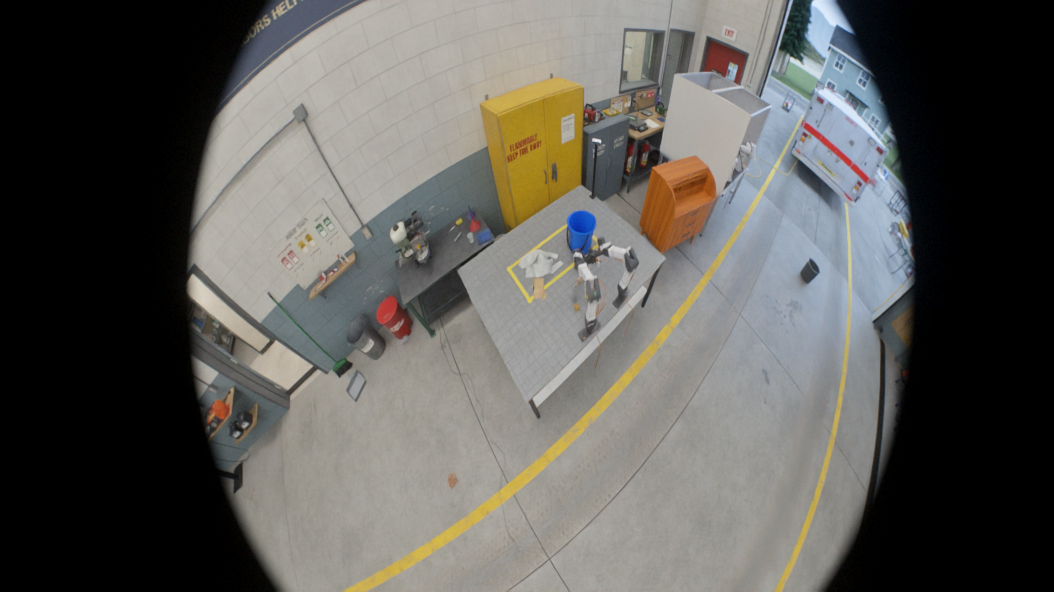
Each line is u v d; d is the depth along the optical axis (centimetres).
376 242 216.5
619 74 291.4
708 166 263.9
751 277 281.5
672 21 274.5
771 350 224.4
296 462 176.2
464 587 139.2
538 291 197.5
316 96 109.2
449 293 276.7
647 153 363.7
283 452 178.7
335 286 202.5
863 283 250.3
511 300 198.0
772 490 149.3
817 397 181.5
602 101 305.7
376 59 127.6
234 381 130.3
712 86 298.6
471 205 277.4
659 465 186.1
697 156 272.4
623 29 245.4
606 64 268.8
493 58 189.9
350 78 121.7
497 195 294.5
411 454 199.5
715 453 182.2
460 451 203.2
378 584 128.5
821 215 355.8
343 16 91.9
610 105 317.6
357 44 111.0
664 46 301.0
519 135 210.8
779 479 152.3
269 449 175.8
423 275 229.9
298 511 146.4
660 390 221.8
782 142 550.7
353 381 236.8
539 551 157.6
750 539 132.6
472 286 207.8
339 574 123.7
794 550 110.8
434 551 153.8
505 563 152.3
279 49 70.3
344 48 105.8
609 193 367.9
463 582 141.5
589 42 235.0
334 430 204.6
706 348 238.2
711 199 257.8
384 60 132.4
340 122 134.1
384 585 129.3
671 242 276.0
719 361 228.6
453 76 178.3
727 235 324.9
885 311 177.9
